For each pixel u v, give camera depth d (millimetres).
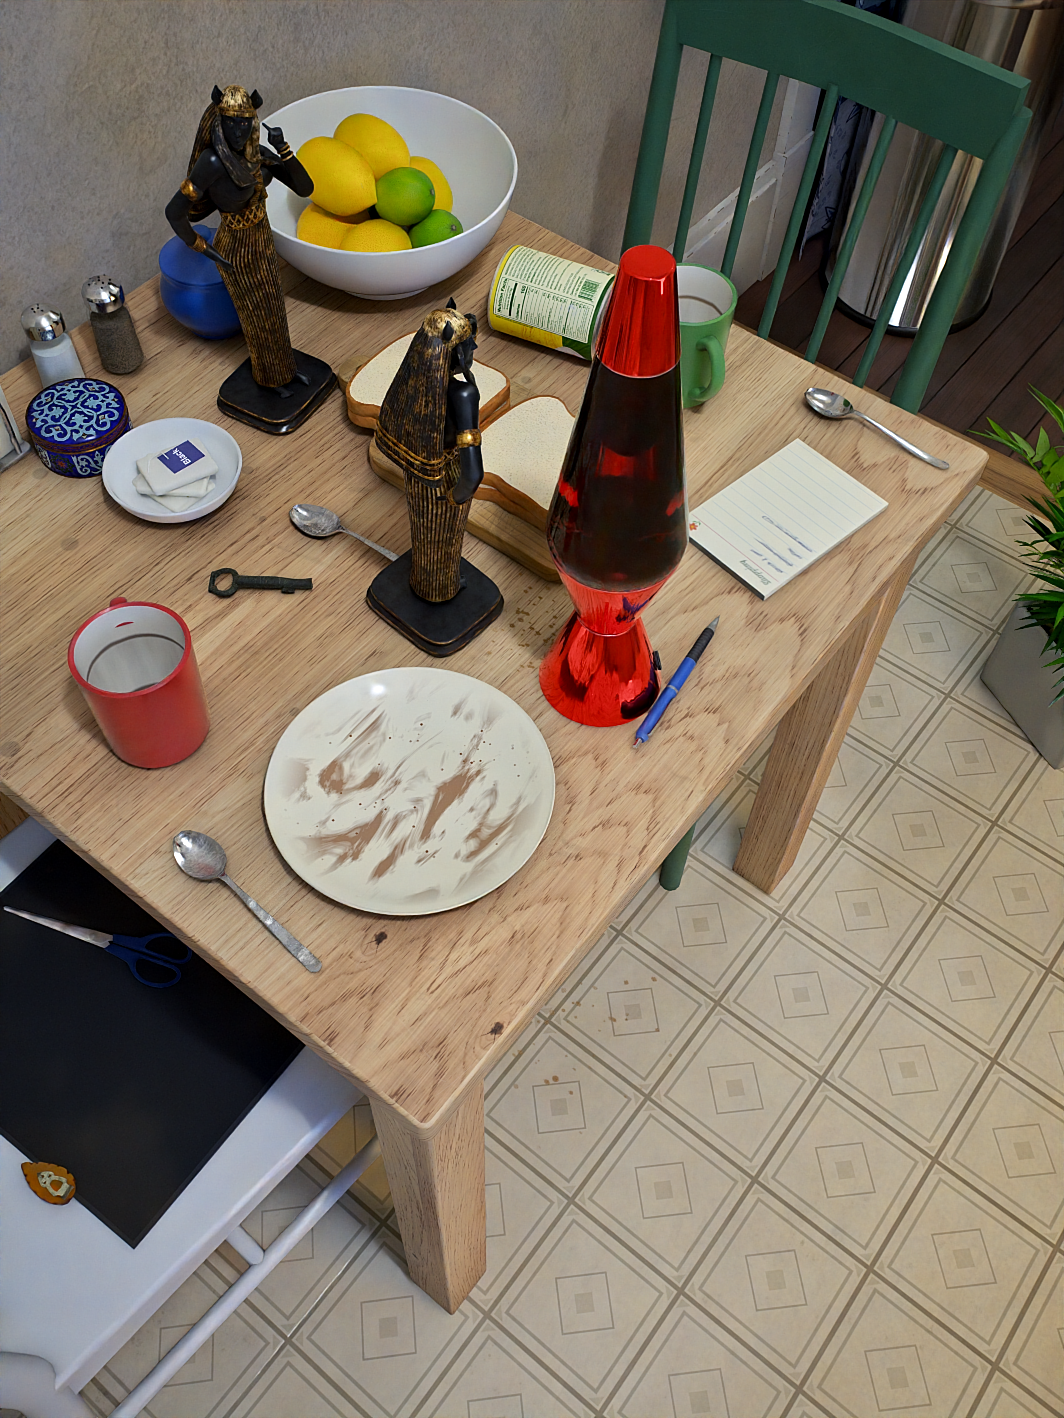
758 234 2316
